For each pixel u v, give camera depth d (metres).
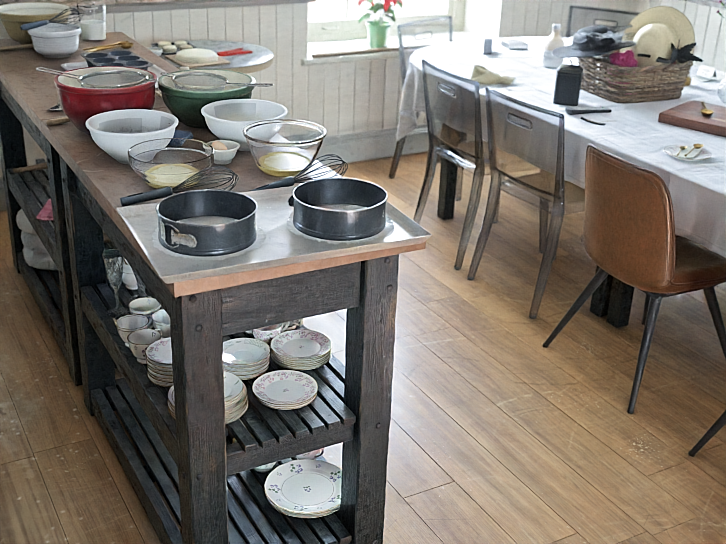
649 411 3.234
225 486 2.186
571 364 3.503
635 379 3.215
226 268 1.860
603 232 3.221
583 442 3.055
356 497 2.411
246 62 4.259
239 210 2.097
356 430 2.339
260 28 4.961
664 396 3.325
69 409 3.120
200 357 2.018
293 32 5.059
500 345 3.614
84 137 2.650
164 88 2.698
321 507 2.519
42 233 3.328
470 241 4.523
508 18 5.699
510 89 4.132
